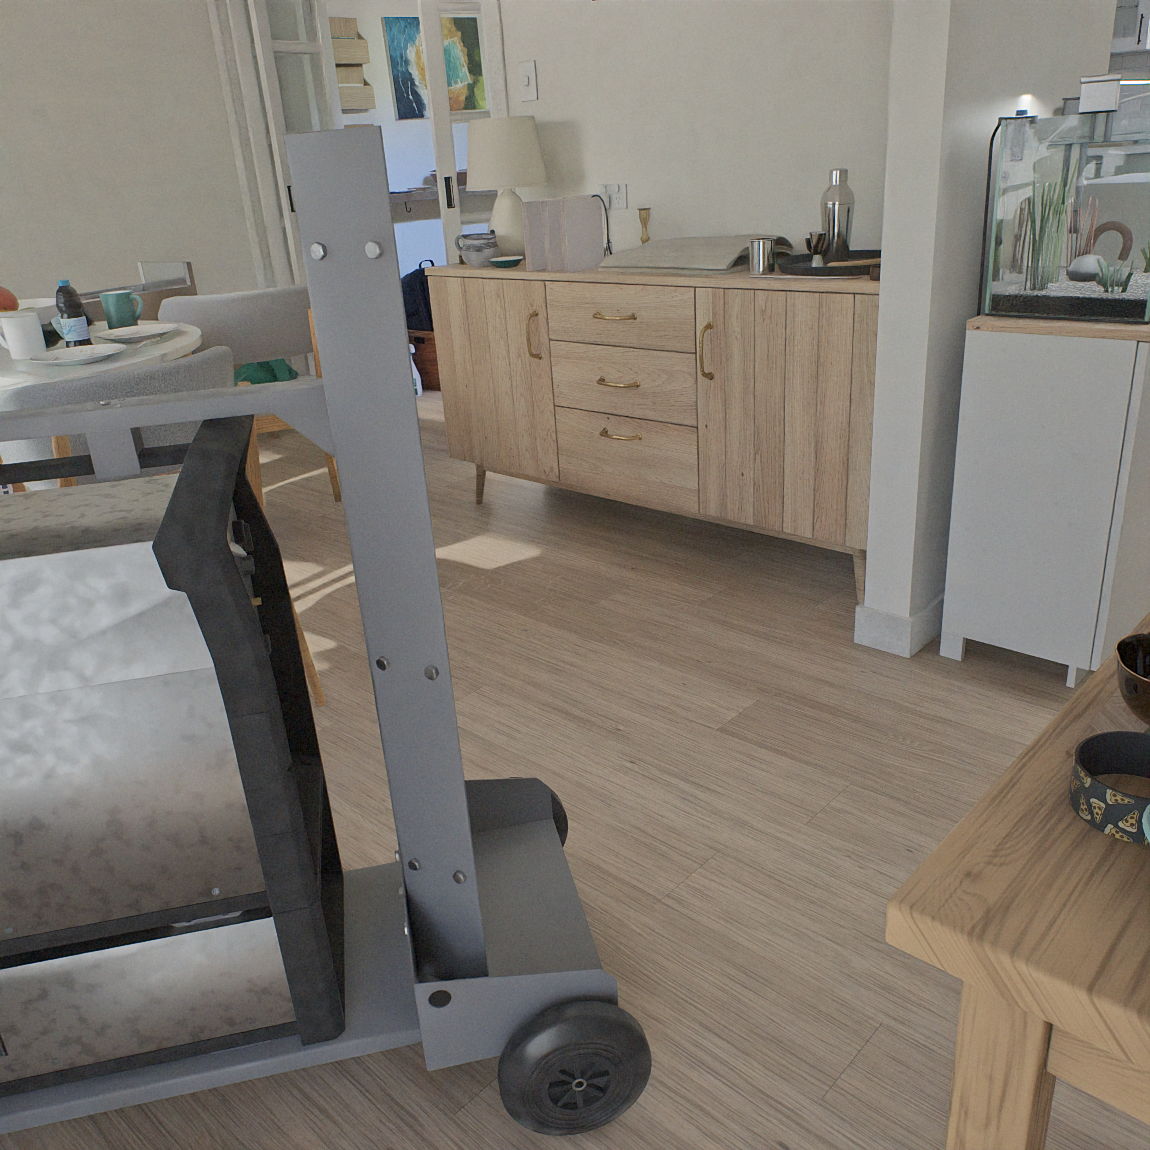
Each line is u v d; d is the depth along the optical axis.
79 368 2.205
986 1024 0.523
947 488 2.283
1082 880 0.506
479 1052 1.225
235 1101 1.326
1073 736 0.624
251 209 4.639
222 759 1.075
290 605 1.333
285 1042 1.241
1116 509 1.942
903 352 2.090
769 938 1.530
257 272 4.777
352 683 2.376
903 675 2.235
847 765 1.933
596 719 2.151
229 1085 1.350
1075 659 2.093
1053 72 2.200
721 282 2.489
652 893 1.639
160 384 1.883
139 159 4.306
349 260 0.969
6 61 3.877
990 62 1.977
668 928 1.564
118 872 1.098
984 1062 0.532
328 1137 1.267
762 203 2.867
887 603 2.313
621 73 3.048
